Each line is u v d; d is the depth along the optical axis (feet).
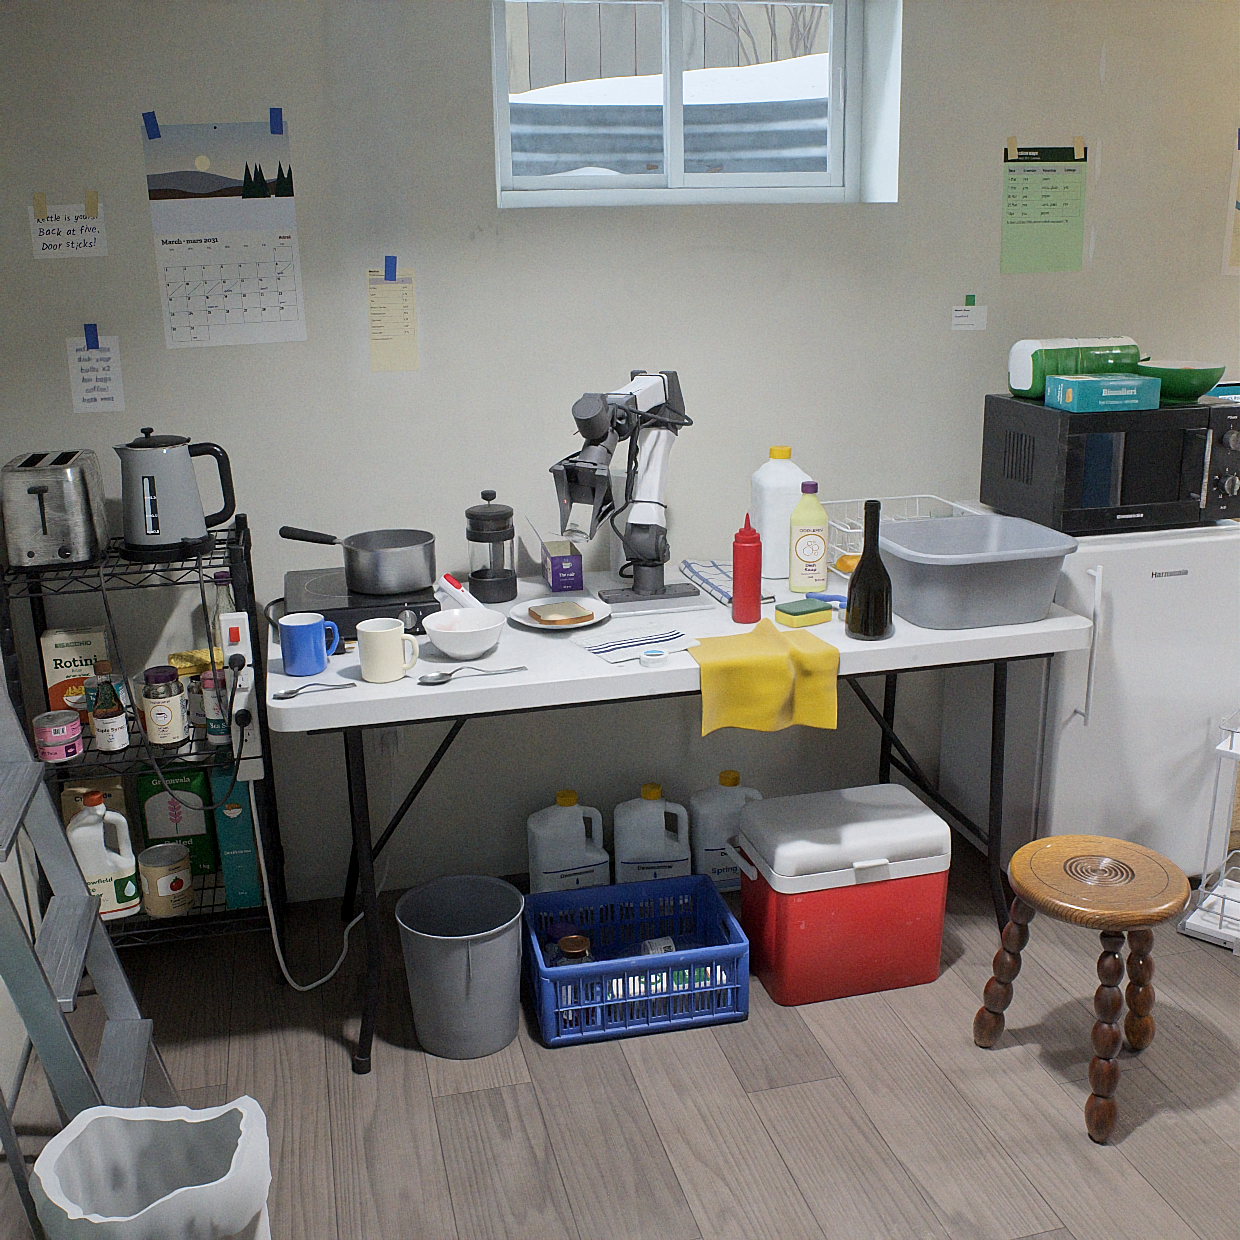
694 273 9.273
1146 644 8.900
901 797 8.759
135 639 9.029
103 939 6.791
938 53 9.258
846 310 9.616
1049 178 9.712
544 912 9.522
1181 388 8.835
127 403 8.601
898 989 8.517
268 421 8.851
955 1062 7.740
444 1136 7.205
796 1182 6.783
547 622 8.113
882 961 8.424
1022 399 9.235
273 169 8.425
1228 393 10.467
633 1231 6.470
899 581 8.104
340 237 8.641
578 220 8.981
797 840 8.179
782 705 7.521
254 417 8.822
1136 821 9.292
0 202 8.091
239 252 8.513
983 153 9.540
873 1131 7.159
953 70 9.318
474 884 8.319
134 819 9.369
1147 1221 6.408
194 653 8.632
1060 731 8.923
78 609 8.881
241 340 8.664
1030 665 9.174
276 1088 7.643
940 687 10.675
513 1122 7.313
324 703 6.939
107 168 8.188
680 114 9.615
